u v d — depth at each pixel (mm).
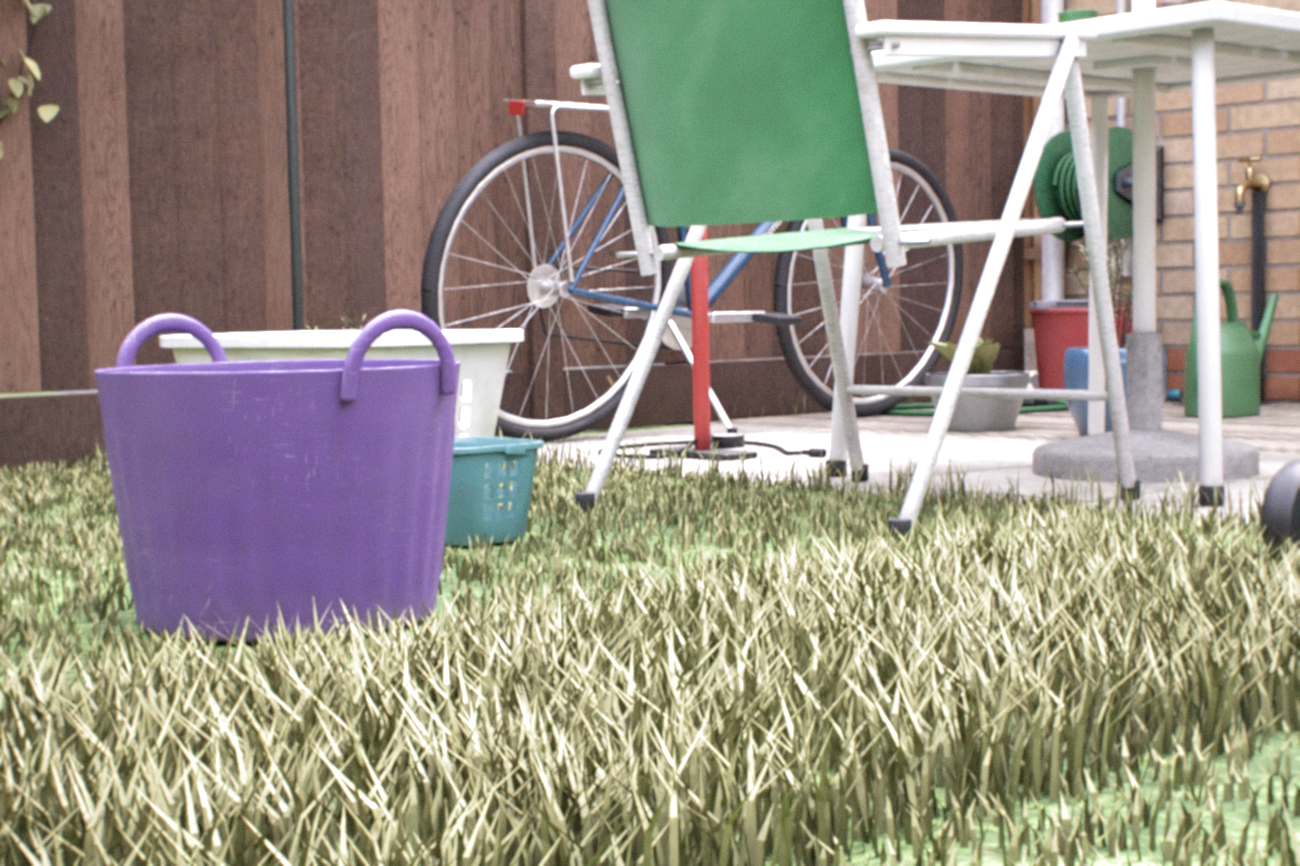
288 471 1772
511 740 1292
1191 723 1324
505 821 1031
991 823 1153
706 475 3436
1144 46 2948
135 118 3920
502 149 4107
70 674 1687
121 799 1049
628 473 3316
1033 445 3976
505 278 4544
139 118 3924
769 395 5110
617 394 4431
